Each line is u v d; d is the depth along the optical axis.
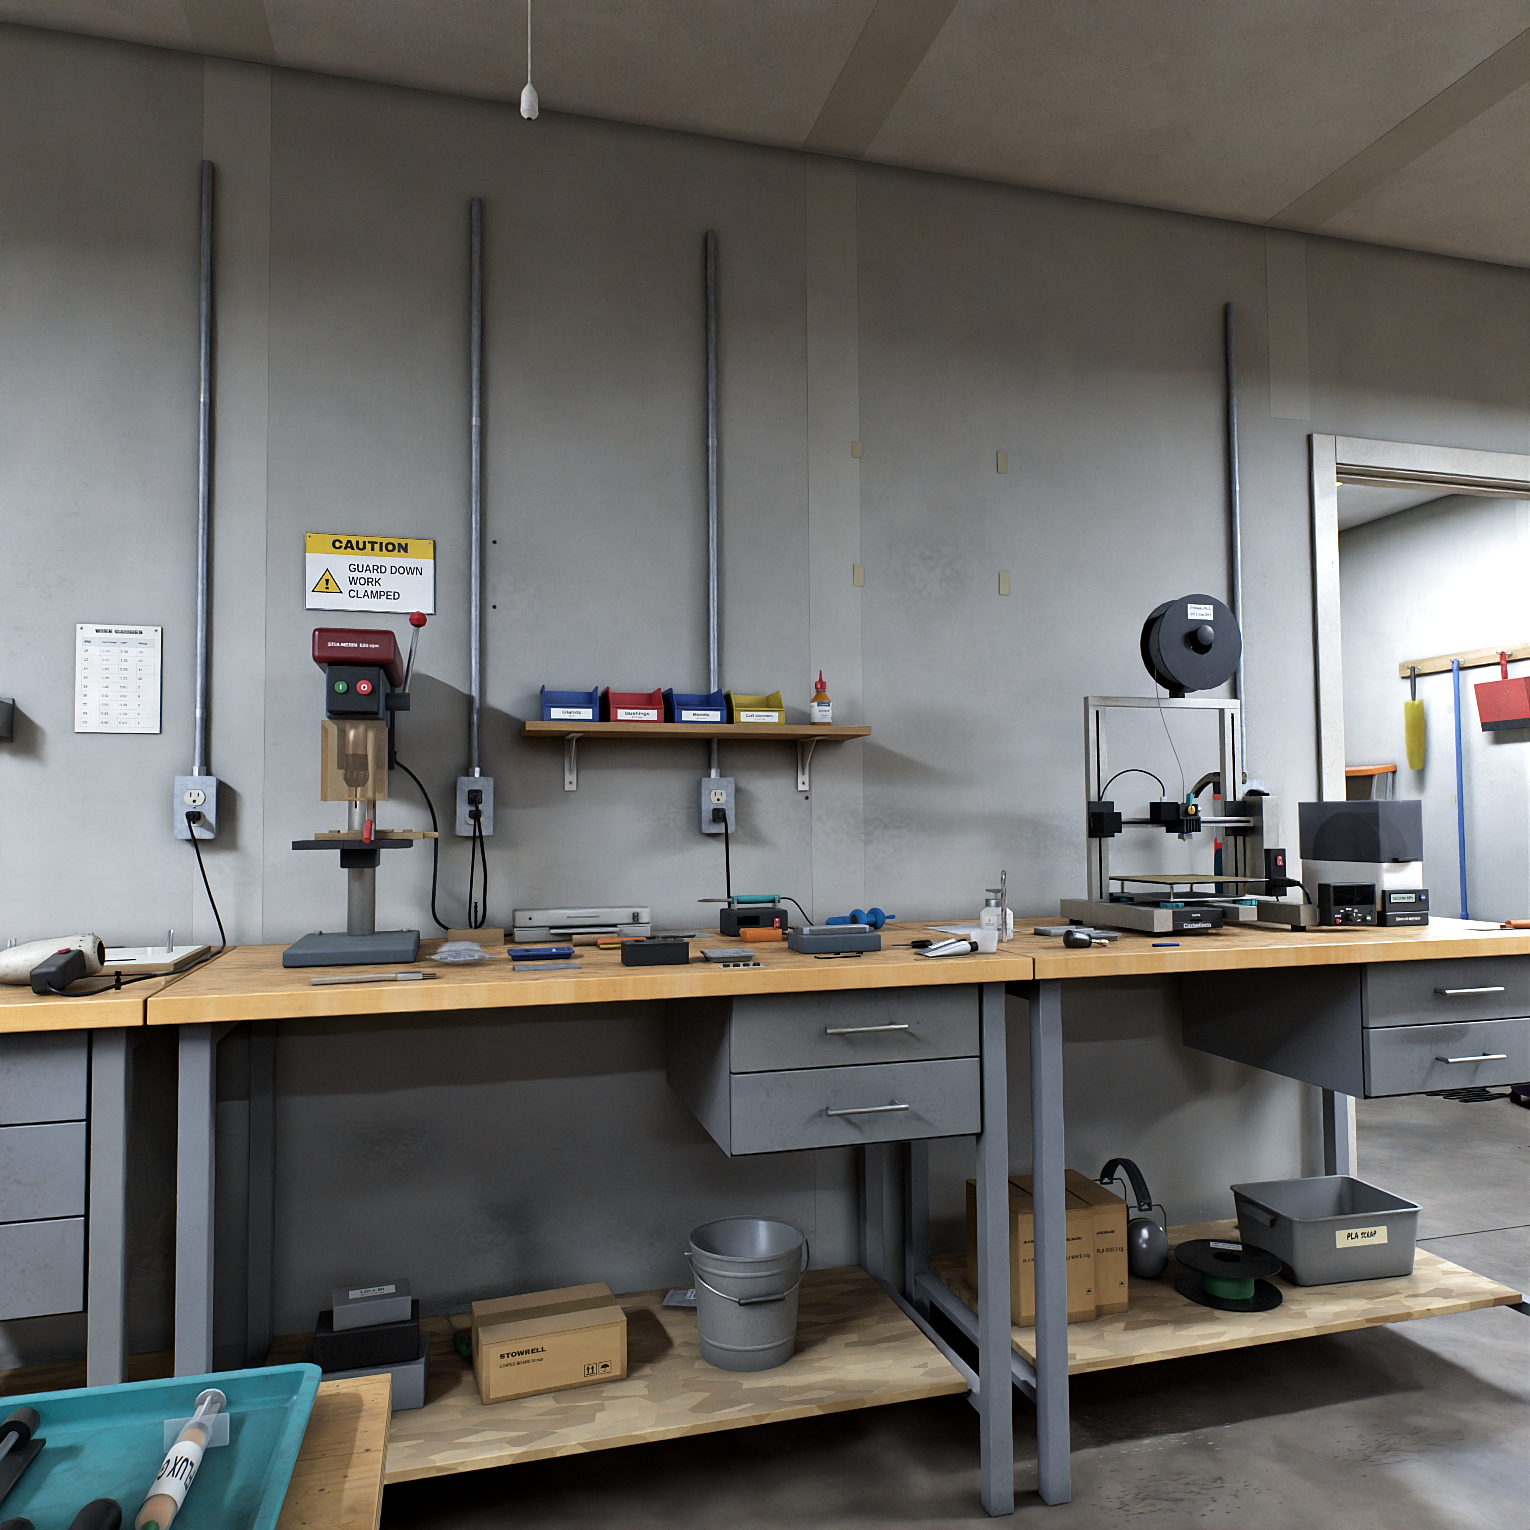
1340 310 2.903
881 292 2.552
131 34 2.126
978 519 2.594
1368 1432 2.059
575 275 2.362
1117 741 2.669
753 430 2.455
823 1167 2.425
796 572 2.468
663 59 2.209
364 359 2.239
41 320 2.086
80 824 2.067
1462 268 3.020
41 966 1.513
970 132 2.452
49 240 2.095
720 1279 1.940
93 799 2.075
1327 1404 2.158
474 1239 2.224
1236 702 2.434
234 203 2.185
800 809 2.447
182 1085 1.523
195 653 2.132
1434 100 2.354
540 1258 2.257
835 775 2.471
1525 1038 2.161
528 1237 2.252
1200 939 2.088
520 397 2.320
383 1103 2.189
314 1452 0.476
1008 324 2.638
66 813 2.062
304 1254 2.139
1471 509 5.144
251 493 2.171
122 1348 1.497
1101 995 2.628
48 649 2.065
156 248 2.144
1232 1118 2.710
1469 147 2.522
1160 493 2.731
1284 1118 2.750
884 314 2.552
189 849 2.115
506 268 2.324
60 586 2.075
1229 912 2.158
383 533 2.235
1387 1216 2.299
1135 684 2.689
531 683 2.301
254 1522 0.404
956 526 2.578
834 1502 1.861
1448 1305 2.178
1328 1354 2.359
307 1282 2.138
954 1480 1.920
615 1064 2.314
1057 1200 1.872
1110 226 2.725
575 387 2.352
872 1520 1.812
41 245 2.091
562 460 2.338
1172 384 2.754
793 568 2.466
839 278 2.525
